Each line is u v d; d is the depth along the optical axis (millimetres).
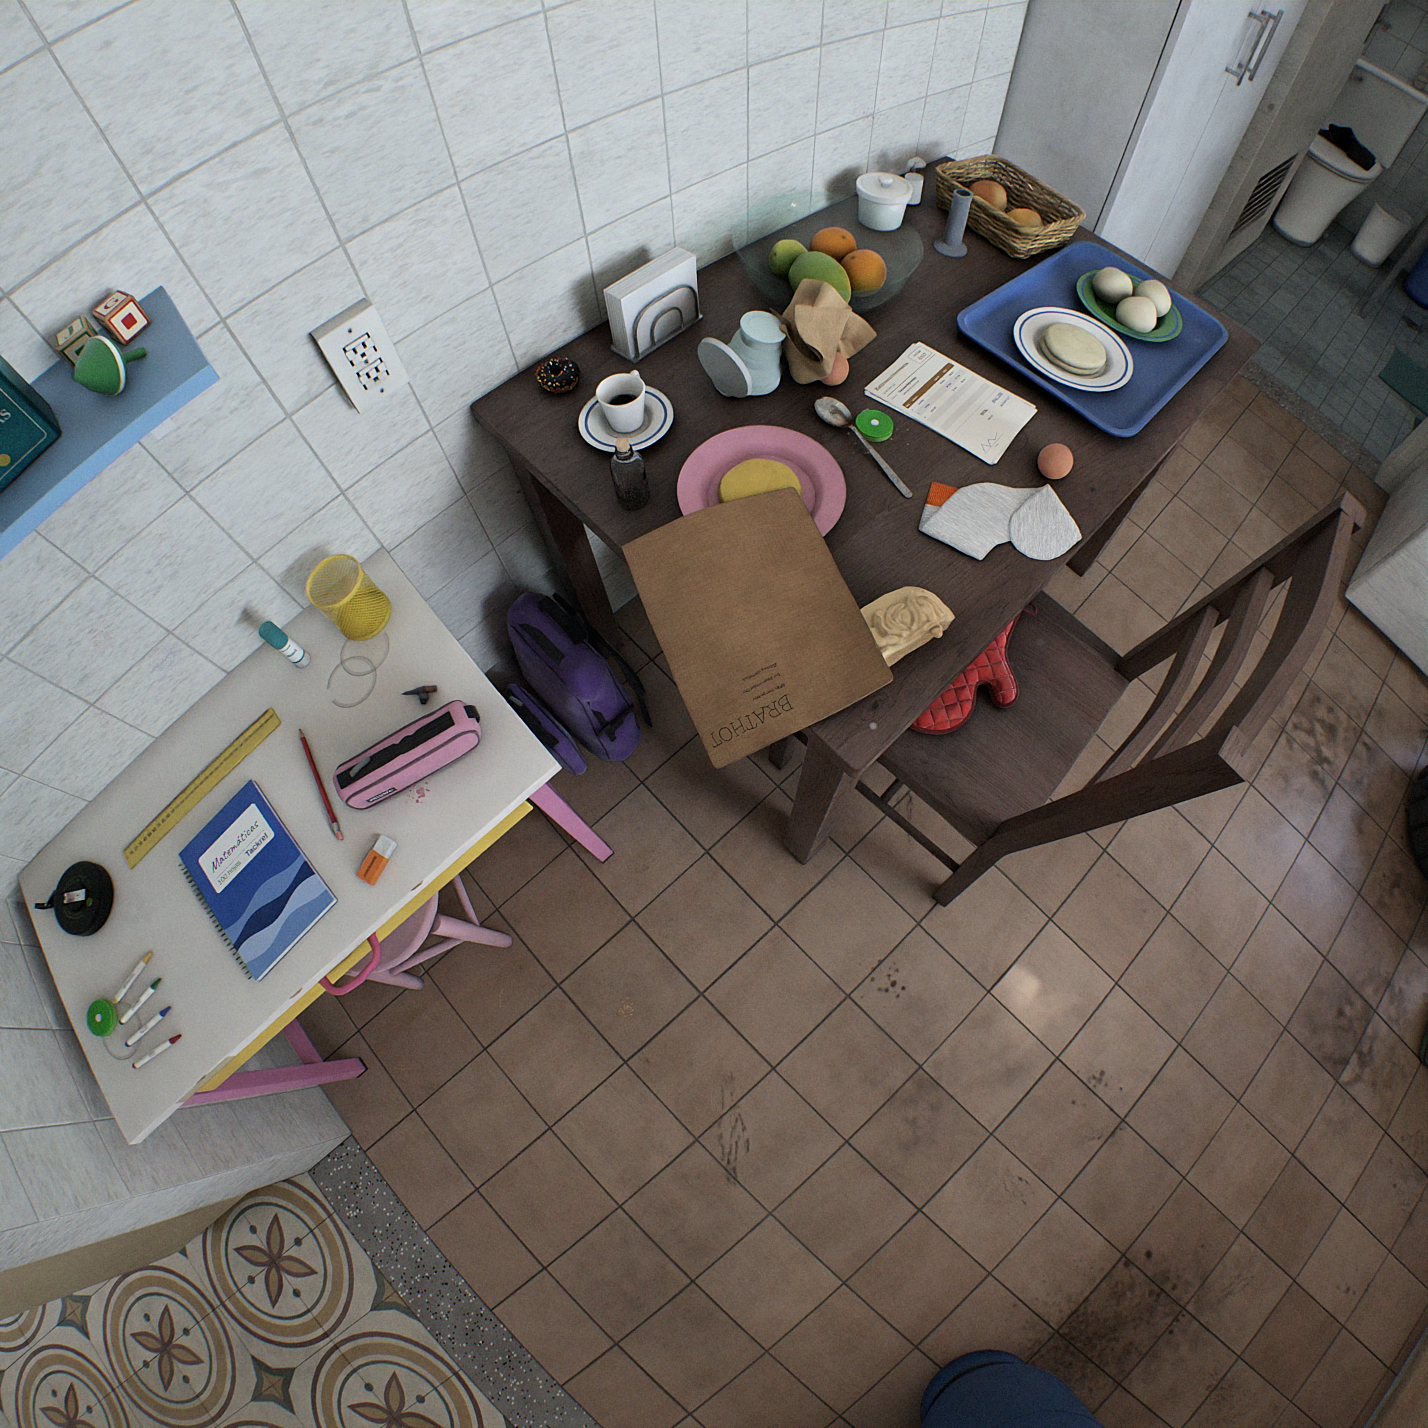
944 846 1424
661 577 792
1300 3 1054
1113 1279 1065
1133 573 1691
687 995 1310
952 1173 1169
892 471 852
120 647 724
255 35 409
